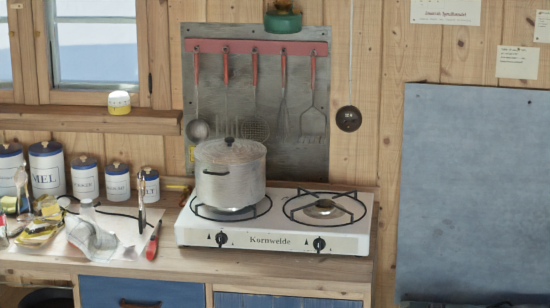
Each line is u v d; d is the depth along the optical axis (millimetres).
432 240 3124
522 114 2914
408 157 3019
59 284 3408
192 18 2953
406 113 2961
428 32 2879
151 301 2763
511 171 2994
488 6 2823
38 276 2780
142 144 3146
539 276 3128
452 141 2979
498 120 2932
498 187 3021
